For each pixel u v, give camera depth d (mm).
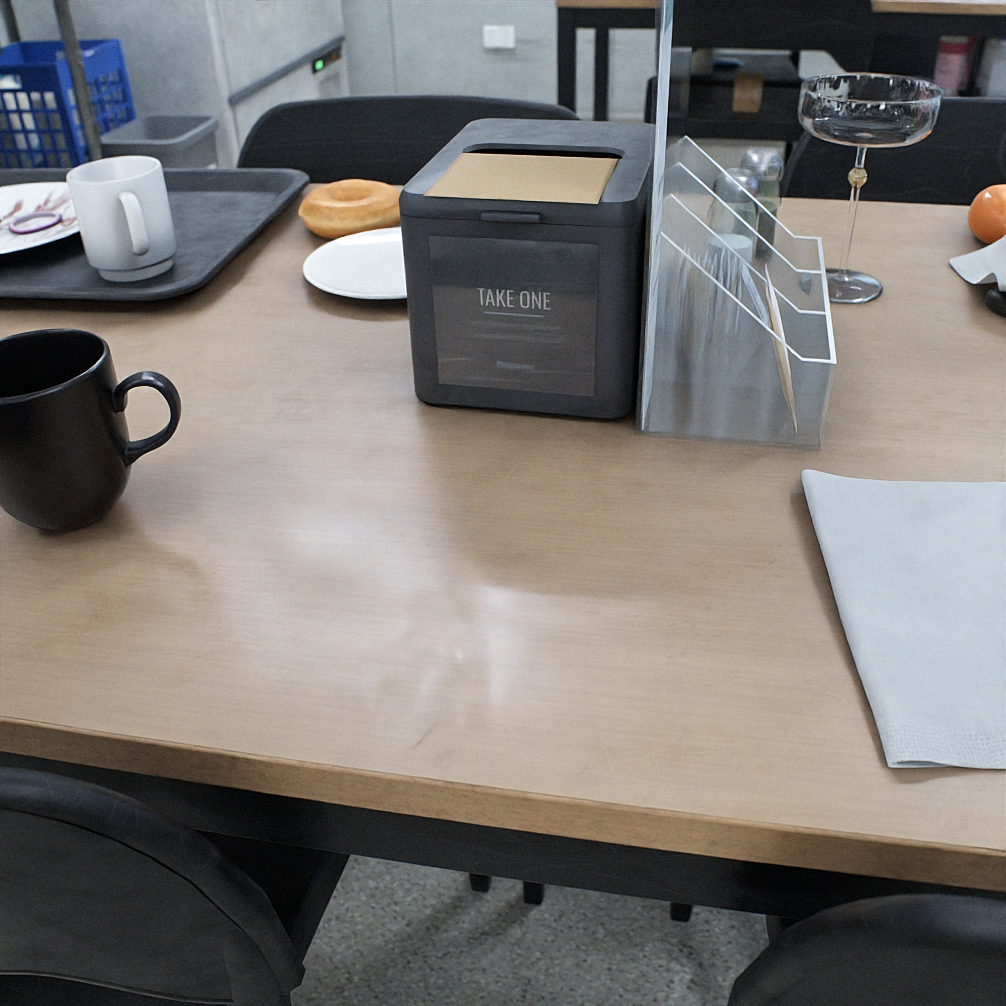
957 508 555
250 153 1230
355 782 424
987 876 383
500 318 625
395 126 1220
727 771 414
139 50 2871
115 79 2799
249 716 448
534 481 600
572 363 631
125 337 792
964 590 497
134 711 452
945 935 303
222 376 728
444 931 1148
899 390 679
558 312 613
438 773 418
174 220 1020
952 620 479
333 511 580
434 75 3894
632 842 412
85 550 556
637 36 3667
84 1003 621
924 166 1164
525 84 3846
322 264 876
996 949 294
